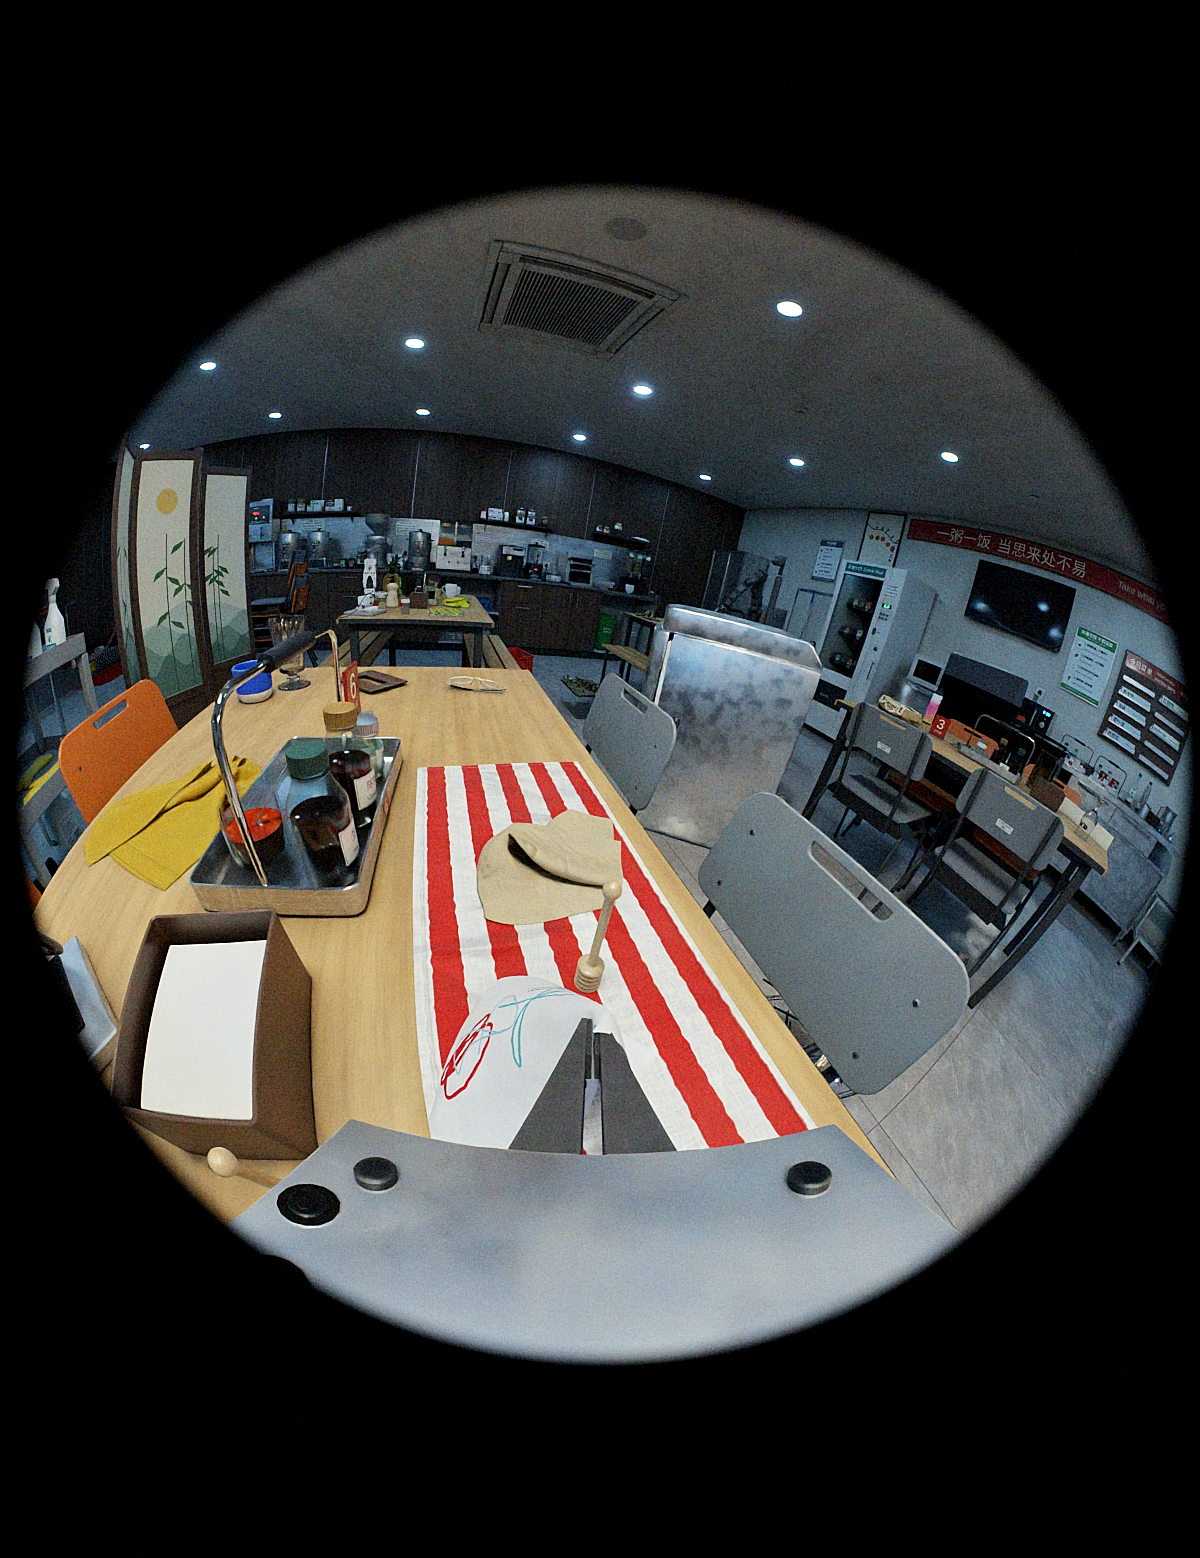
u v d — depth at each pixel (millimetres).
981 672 1719
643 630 5153
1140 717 1206
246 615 1942
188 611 1292
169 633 1214
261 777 362
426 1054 204
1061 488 1038
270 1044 132
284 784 407
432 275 863
